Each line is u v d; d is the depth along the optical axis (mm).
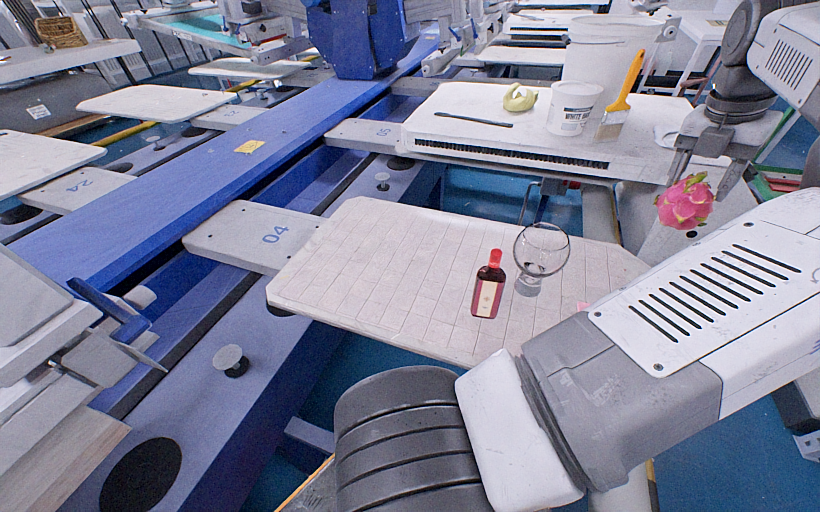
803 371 176
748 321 157
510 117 1102
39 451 265
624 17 1027
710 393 159
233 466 601
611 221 1063
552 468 164
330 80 1887
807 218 175
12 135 1471
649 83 4059
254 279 852
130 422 599
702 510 1070
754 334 154
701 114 446
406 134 1062
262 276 867
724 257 184
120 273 778
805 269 159
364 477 192
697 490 1109
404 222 881
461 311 655
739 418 1272
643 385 163
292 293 706
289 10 1879
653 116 1065
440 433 202
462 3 1362
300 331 734
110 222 898
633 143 924
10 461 242
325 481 347
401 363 1495
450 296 684
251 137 1305
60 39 3416
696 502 1086
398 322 640
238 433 593
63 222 906
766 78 326
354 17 1689
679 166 506
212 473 552
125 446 569
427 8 1626
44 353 242
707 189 481
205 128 1670
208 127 1627
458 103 1225
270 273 831
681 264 194
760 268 170
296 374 739
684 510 1071
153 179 1073
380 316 653
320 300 689
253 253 849
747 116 405
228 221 963
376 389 222
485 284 563
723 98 412
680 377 158
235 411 607
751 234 184
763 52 332
